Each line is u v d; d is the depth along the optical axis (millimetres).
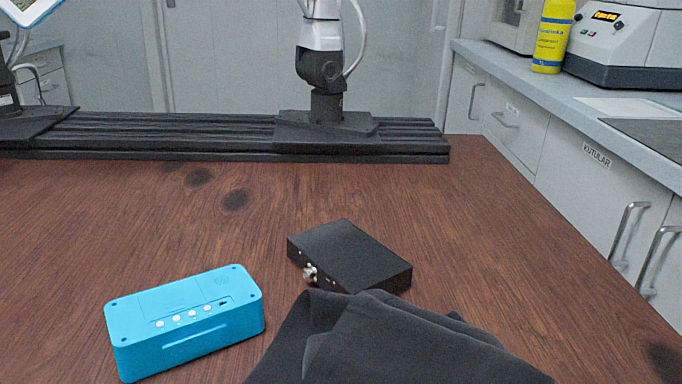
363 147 831
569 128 1059
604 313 492
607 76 1136
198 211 661
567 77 1284
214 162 824
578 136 1021
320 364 373
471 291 519
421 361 380
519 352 438
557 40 1268
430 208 696
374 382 366
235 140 815
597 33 1199
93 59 2568
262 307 439
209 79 2722
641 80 1144
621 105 1022
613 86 1149
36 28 2482
